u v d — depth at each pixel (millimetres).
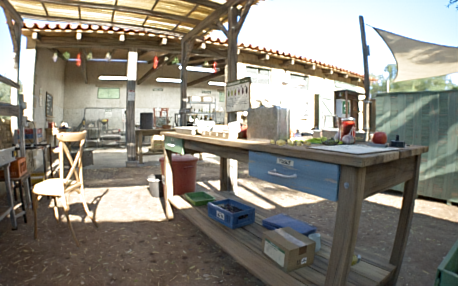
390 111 3081
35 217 1609
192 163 2771
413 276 1192
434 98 2462
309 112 7816
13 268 1212
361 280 941
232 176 2916
